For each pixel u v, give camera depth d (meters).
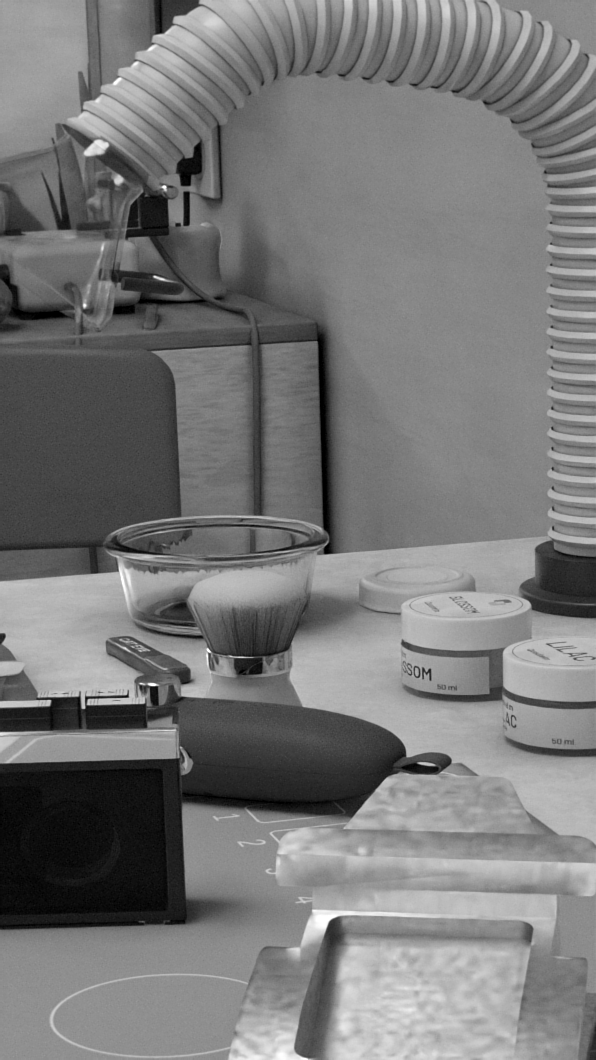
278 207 2.302
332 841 0.780
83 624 1.340
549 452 1.346
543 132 1.281
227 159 2.435
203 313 2.273
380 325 2.082
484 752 1.105
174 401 2.028
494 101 1.279
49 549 2.187
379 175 2.046
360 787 1.012
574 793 1.047
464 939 0.769
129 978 0.861
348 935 0.775
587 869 0.763
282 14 1.224
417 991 0.754
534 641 1.130
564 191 1.295
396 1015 0.747
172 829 0.900
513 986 0.753
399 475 2.077
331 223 2.169
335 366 2.200
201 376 2.187
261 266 2.370
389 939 0.772
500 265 1.830
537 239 1.763
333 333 2.195
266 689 1.110
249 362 2.196
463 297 1.904
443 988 0.754
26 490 2.025
